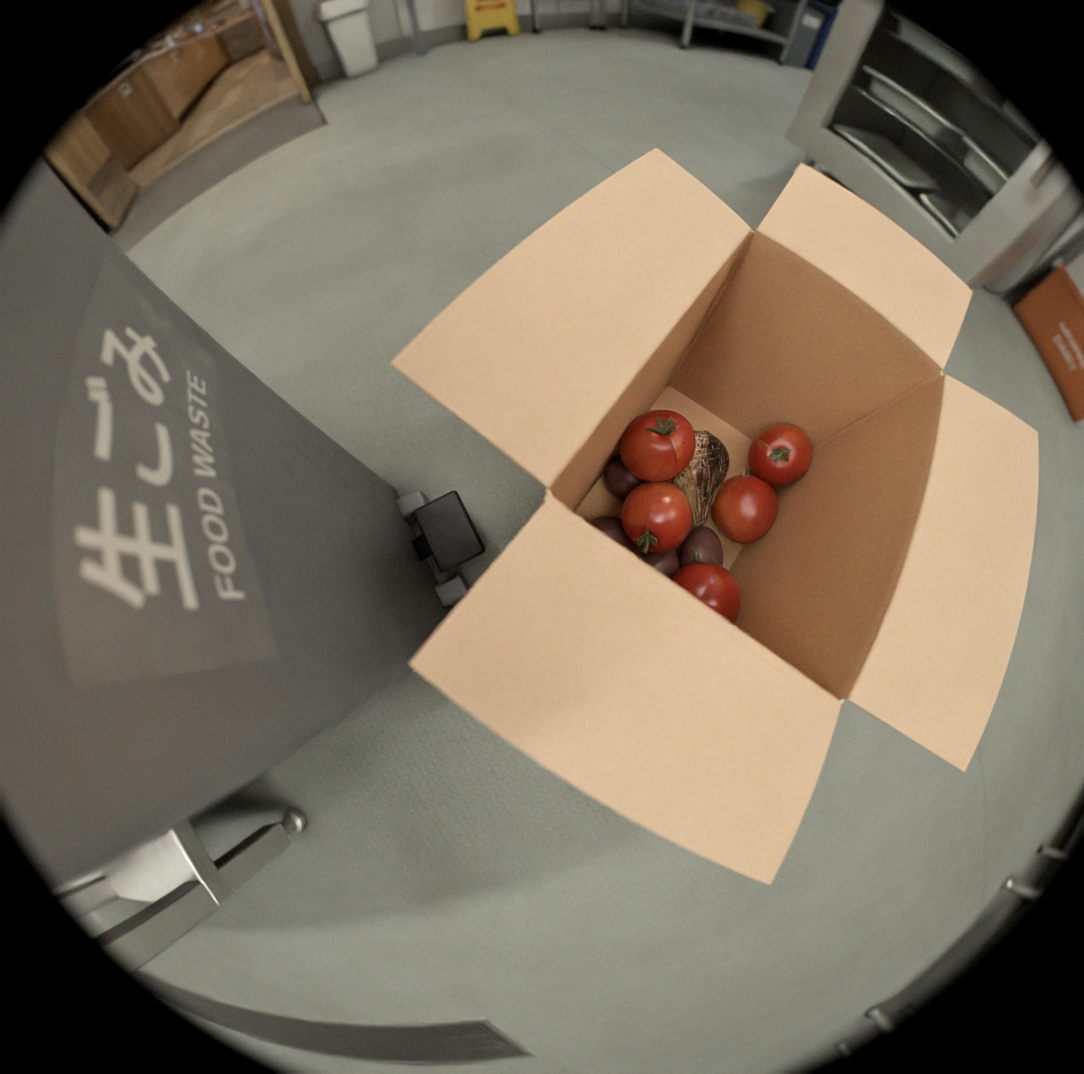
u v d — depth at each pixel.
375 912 0.343
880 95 0.327
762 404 0.415
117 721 0.051
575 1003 0.300
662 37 1.059
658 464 0.345
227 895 0.197
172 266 0.623
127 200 0.763
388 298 0.553
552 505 0.189
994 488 0.172
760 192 0.638
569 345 0.197
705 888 0.354
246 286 0.578
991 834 0.309
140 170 0.955
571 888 0.360
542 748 0.136
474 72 0.835
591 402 0.199
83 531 0.062
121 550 0.074
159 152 0.994
